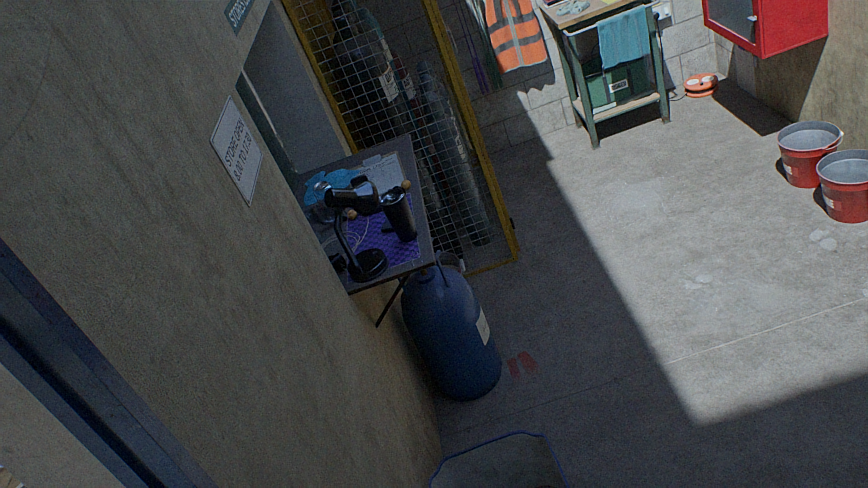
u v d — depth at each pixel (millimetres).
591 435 2536
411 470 2125
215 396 1064
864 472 2094
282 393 1331
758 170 3469
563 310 3128
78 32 1043
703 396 2507
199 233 1215
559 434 2587
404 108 3178
